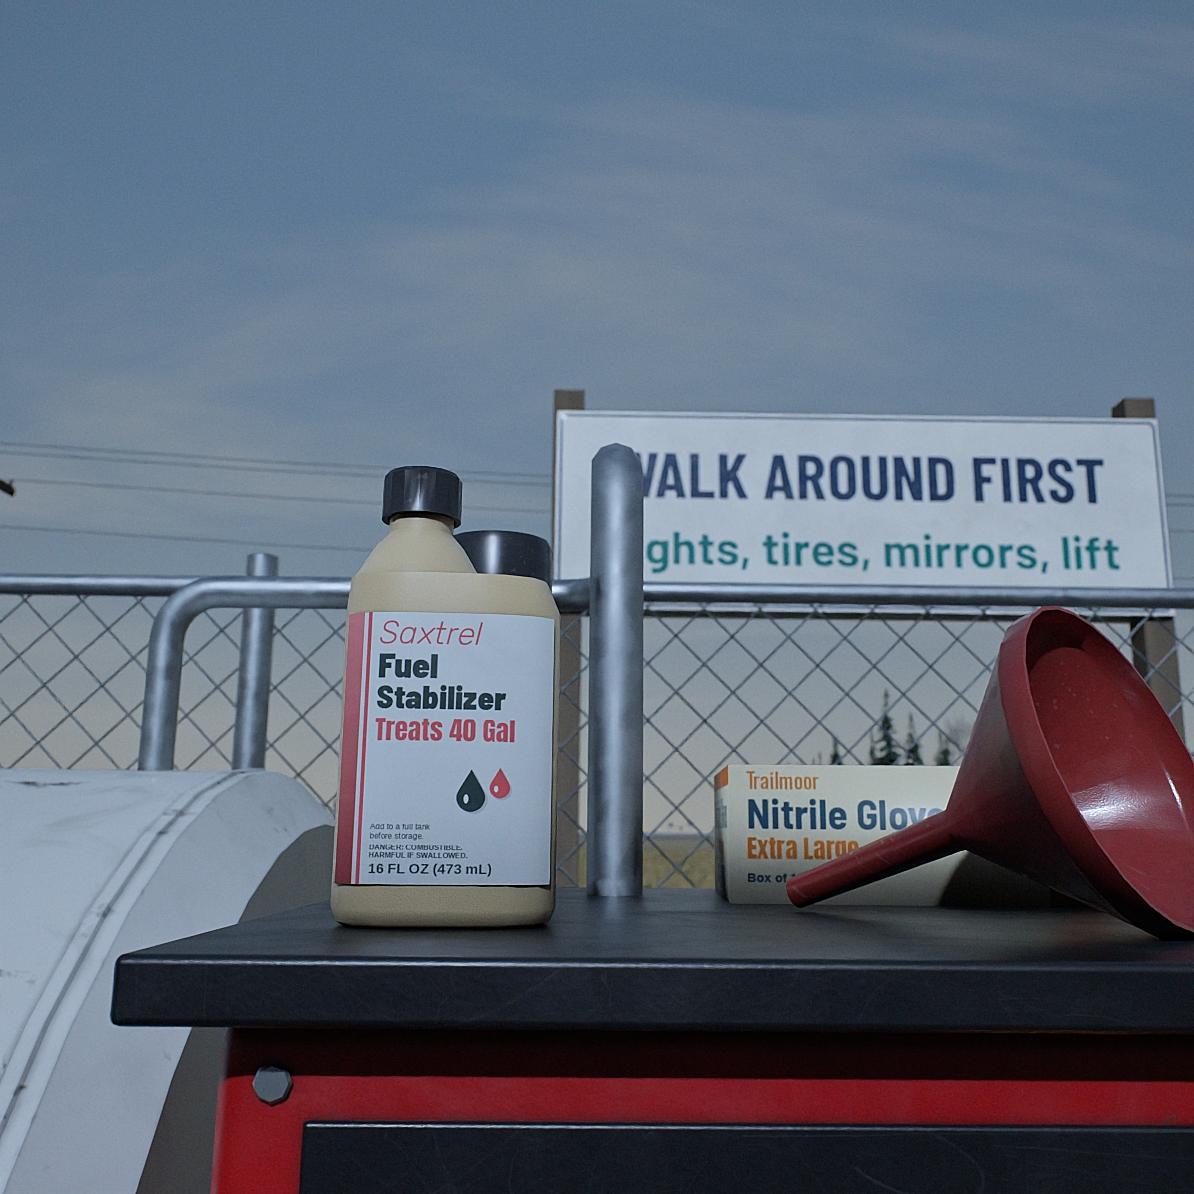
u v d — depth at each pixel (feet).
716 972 1.039
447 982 1.033
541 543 2.073
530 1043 1.120
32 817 2.827
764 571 15.952
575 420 16.359
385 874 1.311
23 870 2.571
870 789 1.887
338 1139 1.085
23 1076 2.076
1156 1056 1.124
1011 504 16.203
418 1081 1.108
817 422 16.408
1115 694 1.551
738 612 16.431
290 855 3.136
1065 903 1.839
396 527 1.454
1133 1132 1.097
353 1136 1.085
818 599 6.873
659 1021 1.029
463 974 1.035
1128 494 16.259
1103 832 1.504
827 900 1.854
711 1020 1.030
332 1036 1.120
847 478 16.245
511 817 1.338
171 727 3.593
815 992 1.036
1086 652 1.536
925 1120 1.108
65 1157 2.022
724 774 1.992
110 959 2.321
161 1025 1.026
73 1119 2.070
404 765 1.336
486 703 1.359
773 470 16.252
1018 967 1.045
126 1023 1.024
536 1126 1.090
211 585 3.657
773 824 1.882
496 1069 1.112
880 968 1.042
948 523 16.133
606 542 2.186
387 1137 1.086
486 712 1.356
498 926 1.324
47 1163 1.995
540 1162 1.083
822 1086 1.113
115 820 2.815
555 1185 1.079
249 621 6.753
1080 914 1.676
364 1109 1.102
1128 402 16.664
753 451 16.305
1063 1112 1.111
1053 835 1.239
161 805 2.919
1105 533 16.138
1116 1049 1.126
